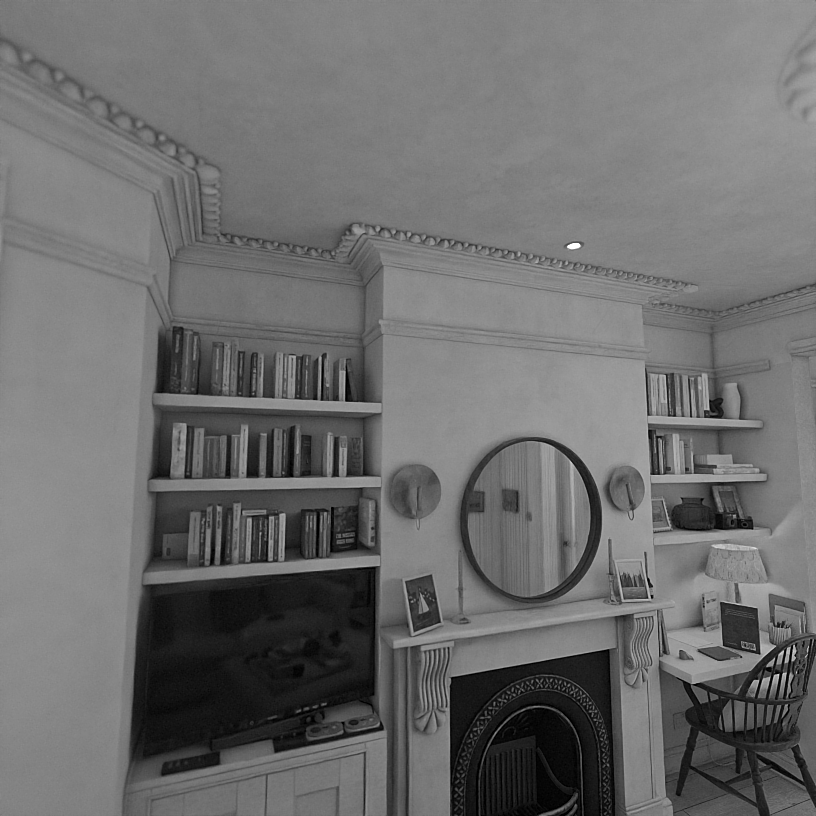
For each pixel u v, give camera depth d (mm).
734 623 2698
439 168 1576
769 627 2773
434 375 2224
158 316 1853
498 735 2372
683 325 3241
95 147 1416
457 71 1179
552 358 2476
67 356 1347
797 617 2740
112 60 1150
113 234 1474
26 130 1288
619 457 2572
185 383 1863
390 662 2022
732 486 3153
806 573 2762
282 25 1055
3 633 1193
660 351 3169
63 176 1362
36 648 1251
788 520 2860
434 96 1261
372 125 1372
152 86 1230
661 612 2612
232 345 1955
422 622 1960
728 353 3243
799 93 1221
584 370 2544
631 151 1485
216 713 1728
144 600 1810
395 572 2067
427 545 2132
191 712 1688
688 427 3028
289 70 1178
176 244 2078
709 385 3305
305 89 1238
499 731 2367
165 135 1418
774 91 1239
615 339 2642
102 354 1428
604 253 2229
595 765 2309
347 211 1855
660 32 1068
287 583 1894
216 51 1123
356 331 2425
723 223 1939
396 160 1534
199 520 1848
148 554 1863
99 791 1362
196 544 1837
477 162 1543
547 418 2429
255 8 1015
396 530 2087
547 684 2239
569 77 1196
